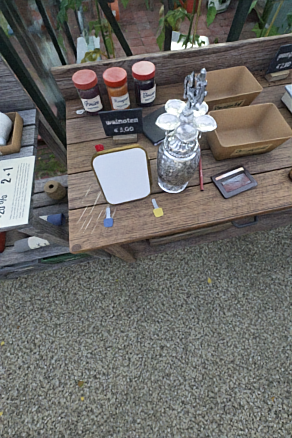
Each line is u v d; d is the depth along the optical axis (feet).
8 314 3.604
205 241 3.329
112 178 1.165
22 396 3.097
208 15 2.965
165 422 2.919
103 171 1.109
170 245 3.311
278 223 3.442
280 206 1.335
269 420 2.904
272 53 1.855
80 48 4.515
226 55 1.779
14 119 1.727
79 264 3.971
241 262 3.903
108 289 3.755
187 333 3.401
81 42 4.629
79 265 3.943
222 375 3.159
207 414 2.962
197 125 0.875
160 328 3.459
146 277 3.815
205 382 3.109
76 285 3.798
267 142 1.330
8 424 2.960
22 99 1.709
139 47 7.433
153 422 2.930
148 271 3.883
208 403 3.016
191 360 3.240
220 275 3.823
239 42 1.711
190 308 3.585
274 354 3.256
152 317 3.535
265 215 3.513
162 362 3.239
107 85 1.503
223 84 1.771
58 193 2.625
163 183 1.388
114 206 1.361
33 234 1.509
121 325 3.491
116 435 2.884
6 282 3.826
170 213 1.329
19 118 1.688
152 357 3.280
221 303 3.598
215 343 3.347
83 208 1.360
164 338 3.393
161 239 2.834
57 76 1.639
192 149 1.025
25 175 1.476
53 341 3.408
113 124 1.448
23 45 2.267
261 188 1.399
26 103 1.750
